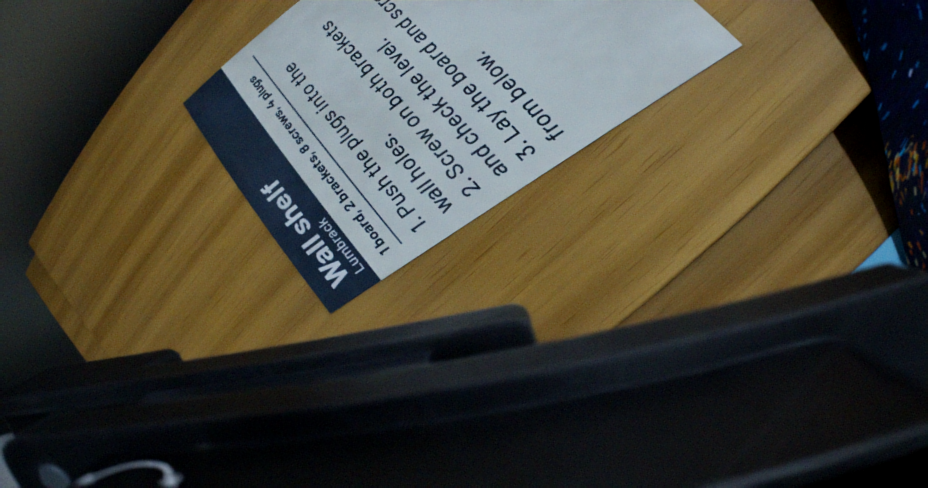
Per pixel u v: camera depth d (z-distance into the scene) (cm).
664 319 5.3
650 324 5.3
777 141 13.6
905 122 12.9
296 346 7.2
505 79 15.5
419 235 16.3
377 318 16.8
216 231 18.5
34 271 24.5
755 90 13.7
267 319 18.0
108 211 20.1
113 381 7.0
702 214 14.2
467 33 15.7
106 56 20.4
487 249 15.8
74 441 5.2
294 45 17.4
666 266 14.5
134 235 19.7
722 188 14.0
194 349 19.0
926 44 12.2
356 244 16.9
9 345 29.9
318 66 17.1
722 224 14.0
